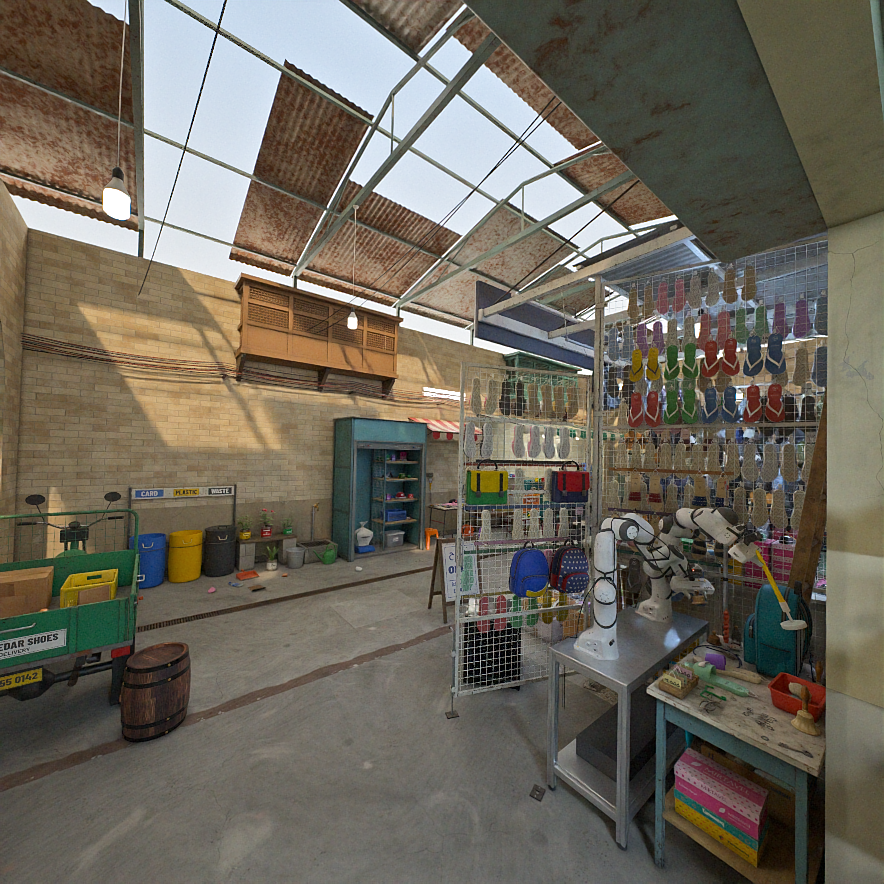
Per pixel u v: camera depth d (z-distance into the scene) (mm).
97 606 2263
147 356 4958
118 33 3206
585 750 2013
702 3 568
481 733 2395
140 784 1977
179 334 5260
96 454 4732
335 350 6238
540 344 4594
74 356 4526
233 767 2096
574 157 4497
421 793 1963
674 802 1683
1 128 3810
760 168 886
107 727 2371
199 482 5406
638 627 2295
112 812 1822
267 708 2580
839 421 1047
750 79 680
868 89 673
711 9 576
